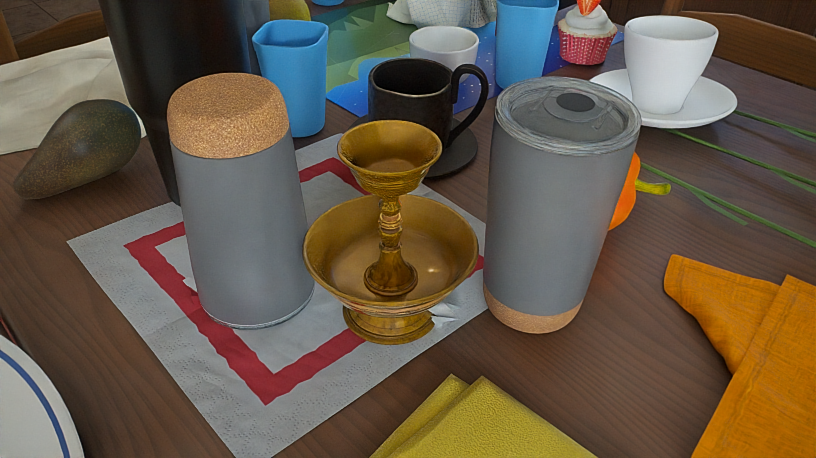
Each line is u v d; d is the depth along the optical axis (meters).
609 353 0.453
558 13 0.902
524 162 0.377
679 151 0.660
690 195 0.600
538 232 0.400
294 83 0.628
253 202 0.409
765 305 0.489
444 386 0.420
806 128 0.698
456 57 0.717
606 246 0.543
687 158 0.650
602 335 0.466
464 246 0.456
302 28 0.656
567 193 0.378
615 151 0.367
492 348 0.456
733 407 0.411
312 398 0.421
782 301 0.490
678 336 0.466
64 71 0.750
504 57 0.727
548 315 0.447
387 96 0.594
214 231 0.418
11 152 0.647
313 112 0.655
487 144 0.667
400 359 0.446
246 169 0.395
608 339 0.463
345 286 0.454
